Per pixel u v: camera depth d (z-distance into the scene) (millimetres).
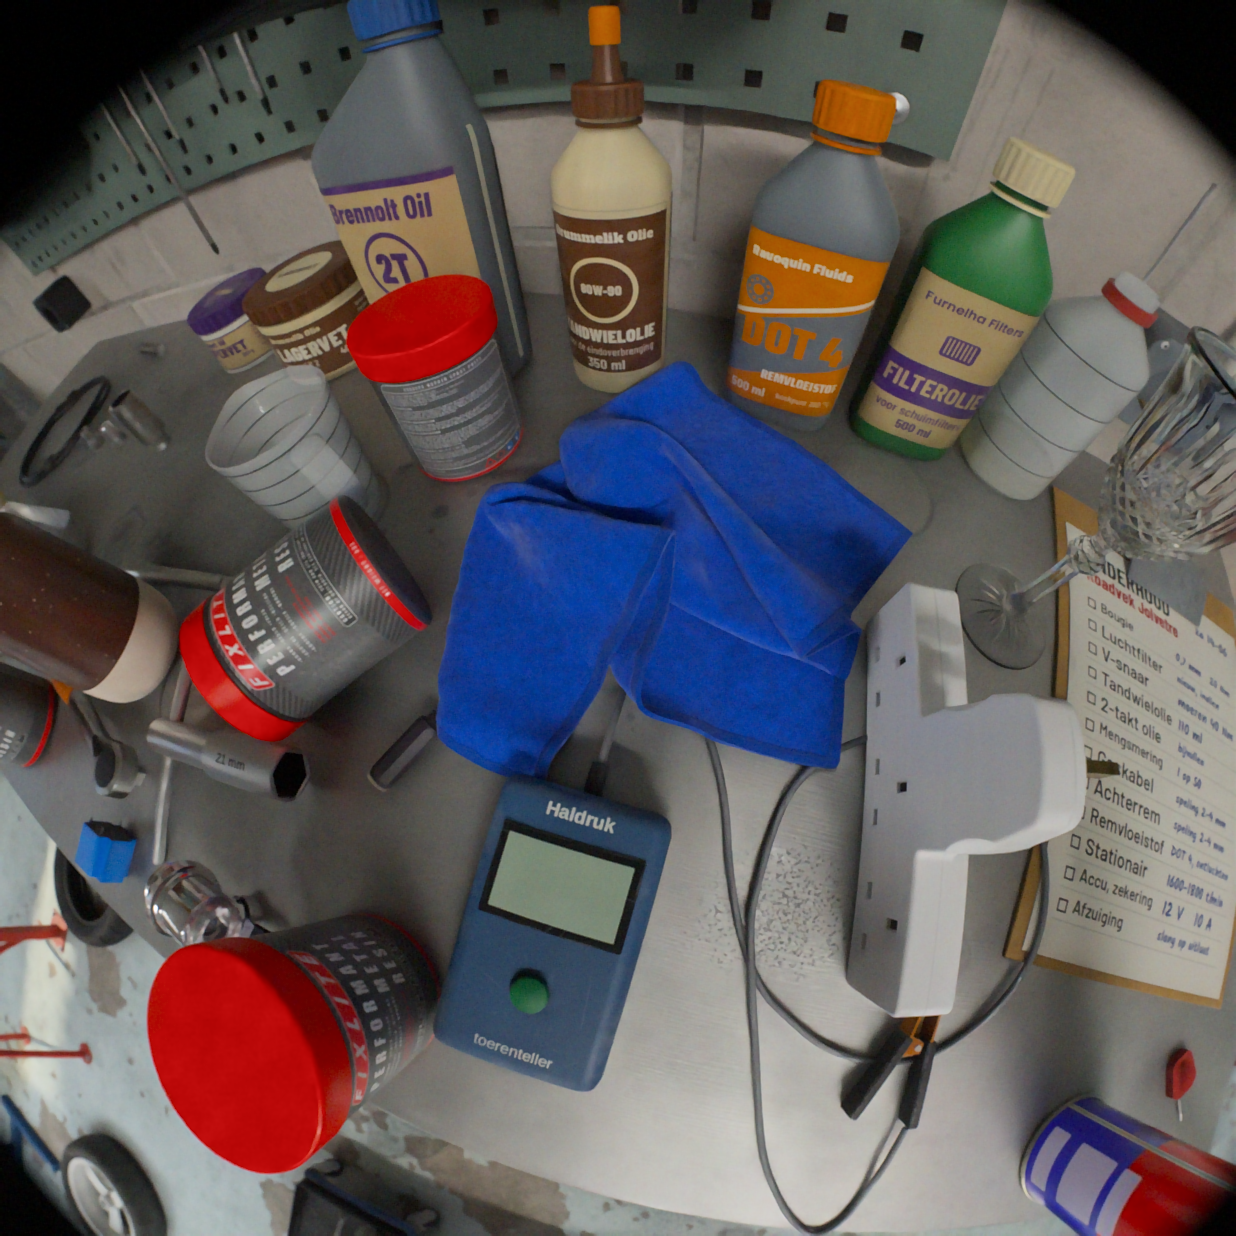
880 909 165
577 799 181
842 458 268
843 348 210
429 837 200
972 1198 132
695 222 251
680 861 197
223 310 263
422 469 256
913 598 182
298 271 243
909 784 164
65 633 145
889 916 157
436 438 224
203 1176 673
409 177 150
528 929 164
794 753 208
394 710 219
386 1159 770
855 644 220
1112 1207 79
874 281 171
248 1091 84
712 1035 172
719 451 260
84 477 299
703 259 277
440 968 181
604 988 157
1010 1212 125
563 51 141
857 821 201
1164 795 193
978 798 121
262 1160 77
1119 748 203
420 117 124
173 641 216
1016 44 82
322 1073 90
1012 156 102
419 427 216
